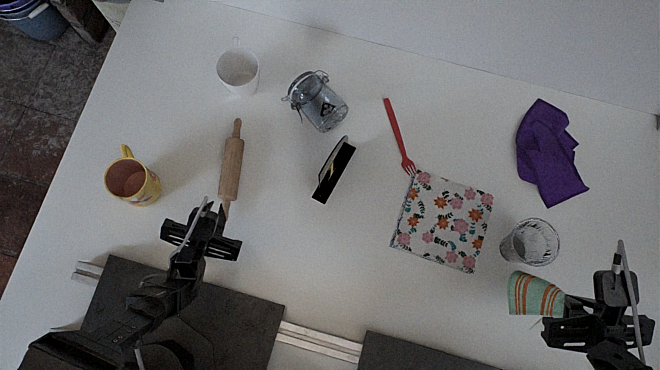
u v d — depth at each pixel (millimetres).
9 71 2104
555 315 822
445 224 1080
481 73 1171
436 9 1004
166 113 1142
